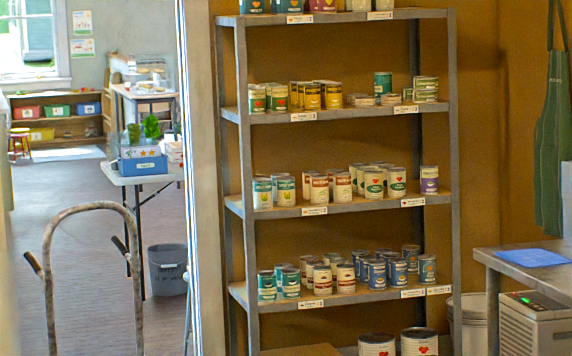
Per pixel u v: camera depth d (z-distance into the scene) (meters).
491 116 5.522
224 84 5.141
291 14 4.765
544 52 5.047
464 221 5.558
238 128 5.212
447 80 5.439
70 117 14.314
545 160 5.012
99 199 10.592
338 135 5.338
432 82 4.963
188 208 5.258
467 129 5.499
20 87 14.429
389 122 5.393
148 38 14.775
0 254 0.552
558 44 4.924
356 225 5.419
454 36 4.922
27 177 12.032
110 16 14.616
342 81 5.308
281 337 5.398
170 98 10.852
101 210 10.056
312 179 4.903
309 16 4.745
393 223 5.466
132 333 6.413
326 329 5.450
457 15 5.409
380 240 5.460
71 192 11.023
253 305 4.851
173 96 10.815
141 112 13.827
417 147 5.416
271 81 5.222
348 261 5.433
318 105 4.855
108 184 11.396
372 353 5.077
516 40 5.292
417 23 5.323
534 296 4.848
